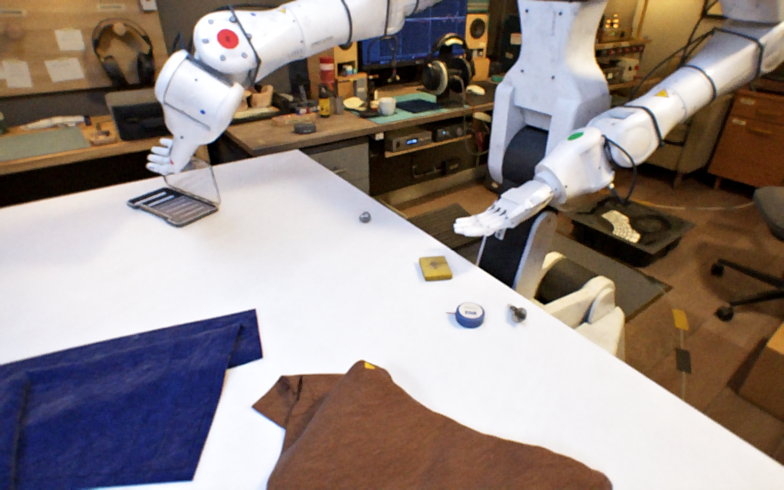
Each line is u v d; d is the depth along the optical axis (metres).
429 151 2.729
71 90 1.546
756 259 2.278
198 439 0.467
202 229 0.855
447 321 0.643
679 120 0.765
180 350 0.559
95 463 0.441
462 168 2.981
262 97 1.709
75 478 0.428
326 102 1.656
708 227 2.566
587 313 1.268
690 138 2.795
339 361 0.572
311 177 1.088
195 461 0.446
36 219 0.874
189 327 0.613
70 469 0.436
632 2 3.389
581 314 1.243
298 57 0.695
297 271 0.742
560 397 0.531
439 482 0.420
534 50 0.840
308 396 0.506
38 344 0.584
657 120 0.739
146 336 0.596
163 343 0.565
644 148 0.745
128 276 0.719
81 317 0.632
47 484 0.422
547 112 0.871
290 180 1.069
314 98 1.932
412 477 0.431
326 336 0.610
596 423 0.501
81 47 1.490
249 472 0.442
